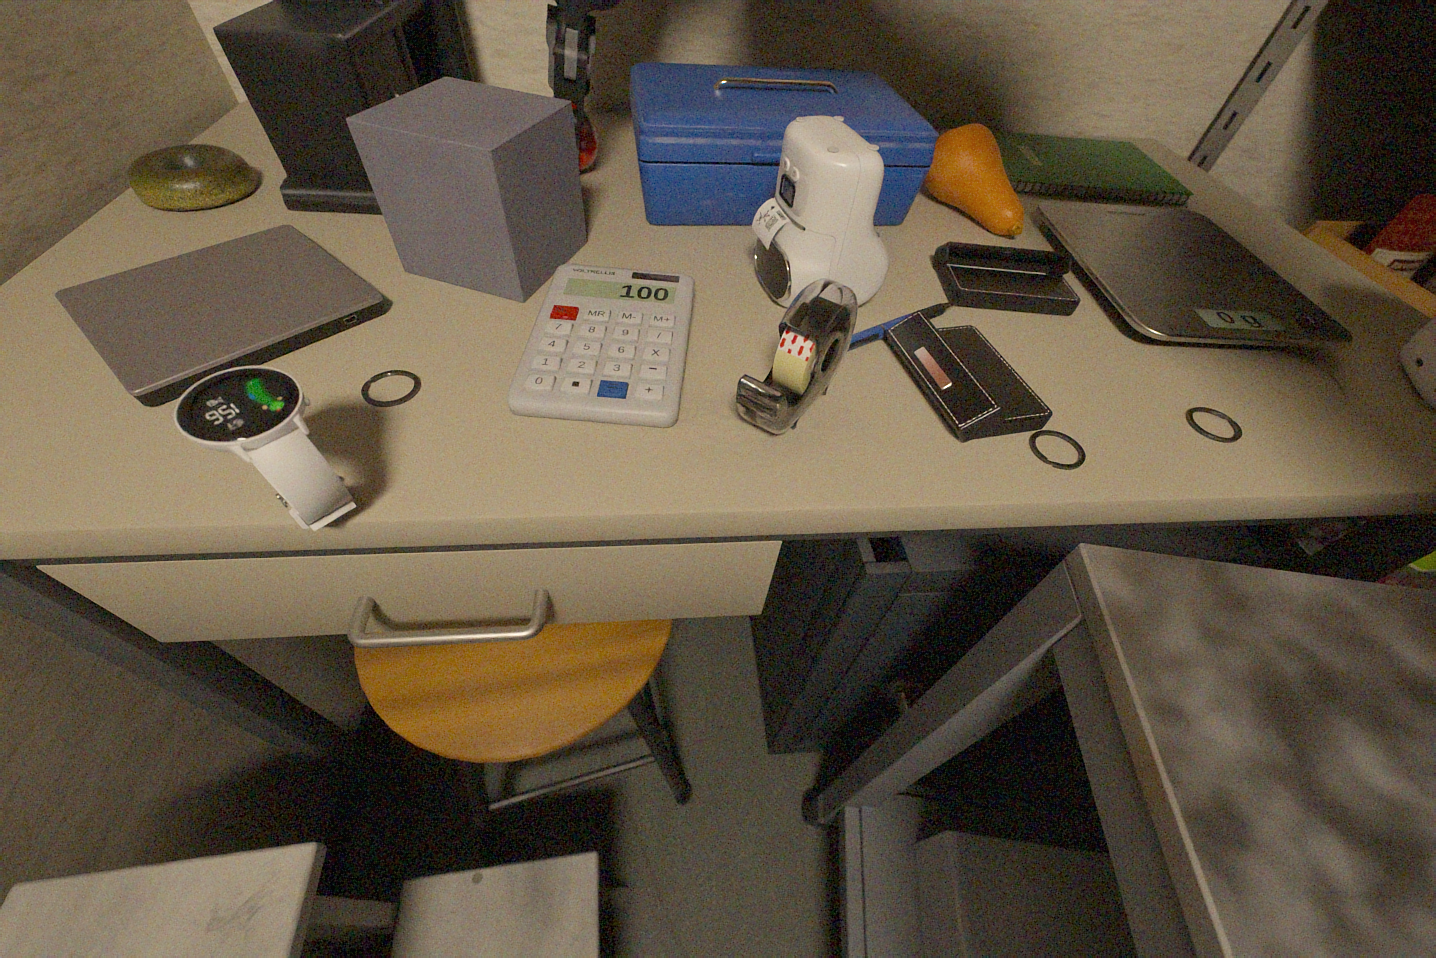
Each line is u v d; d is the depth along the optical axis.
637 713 0.630
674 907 0.782
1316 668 0.265
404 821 0.826
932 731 0.460
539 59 0.624
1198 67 0.683
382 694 0.494
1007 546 0.493
